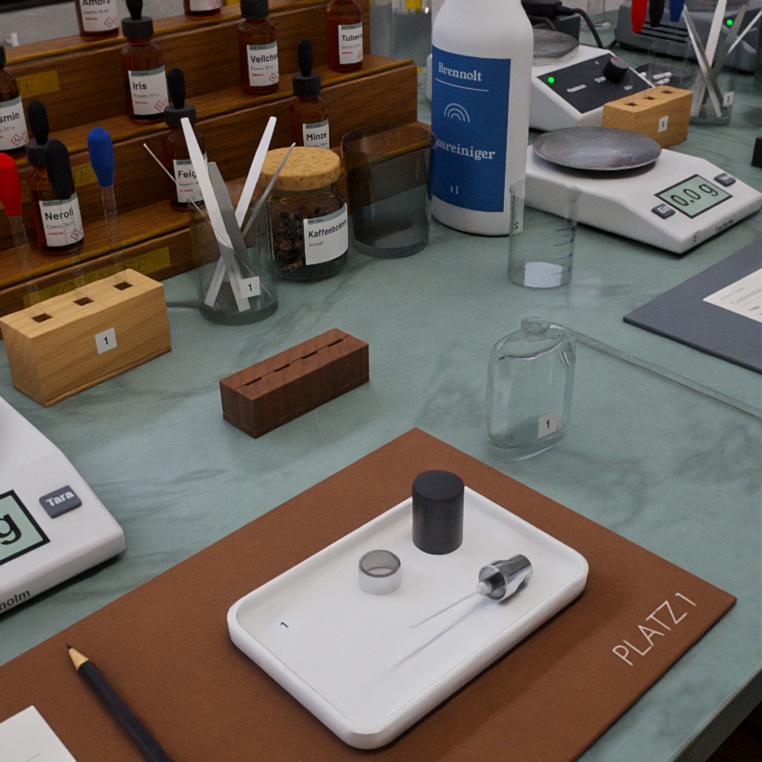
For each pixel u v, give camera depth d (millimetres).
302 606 481
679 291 764
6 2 2120
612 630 470
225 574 507
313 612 478
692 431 614
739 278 782
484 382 666
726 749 1534
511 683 445
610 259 824
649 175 883
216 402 650
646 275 798
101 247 757
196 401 651
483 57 791
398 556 510
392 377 673
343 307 759
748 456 592
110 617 482
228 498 565
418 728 425
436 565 504
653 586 495
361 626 469
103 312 654
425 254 837
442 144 851
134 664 457
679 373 672
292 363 635
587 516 547
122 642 469
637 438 609
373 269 814
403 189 954
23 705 438
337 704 431
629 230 842
